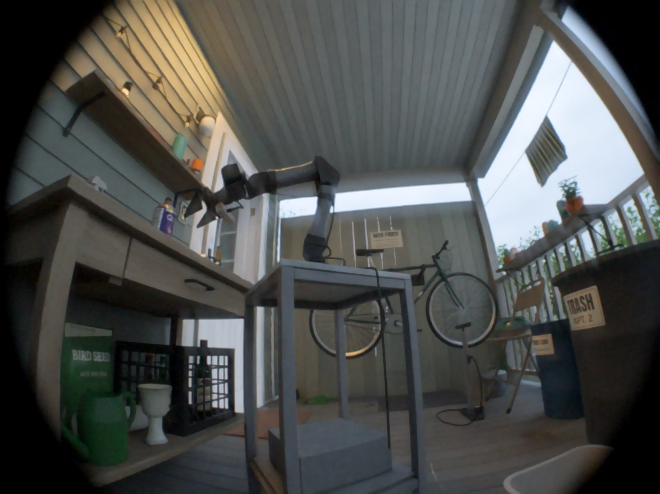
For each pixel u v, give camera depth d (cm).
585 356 69.8
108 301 75.3
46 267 31.1
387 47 164.7
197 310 90.7
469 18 137.1
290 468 41.9
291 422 45.3
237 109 211.5
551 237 138.7
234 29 143.0
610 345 59.6
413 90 201.9
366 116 230.5
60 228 33.2
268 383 231.2
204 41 147.1
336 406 205.9
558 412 96.1
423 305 261.1
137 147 95.9
